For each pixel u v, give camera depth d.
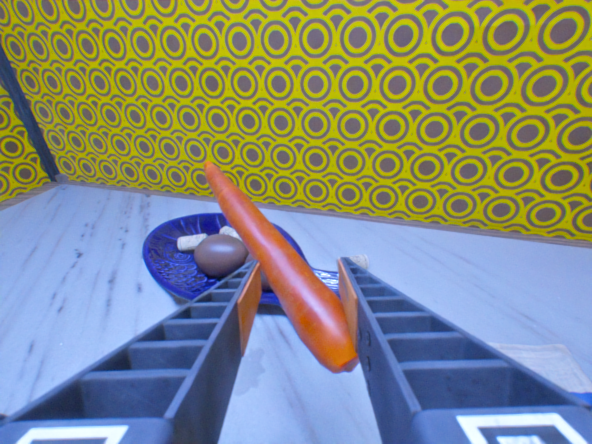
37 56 0.633
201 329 0.099
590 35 0.381
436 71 0.446
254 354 0.340
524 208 0.506
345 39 0.459
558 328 0.358
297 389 0.305
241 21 0.488
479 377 0.071
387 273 0.449
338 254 0.491
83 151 0.729
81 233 0.568
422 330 0.098
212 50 0.524
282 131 0.560
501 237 0.519
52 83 0.656
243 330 0.120
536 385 0.066
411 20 0.425
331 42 0.467
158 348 0.085
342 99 0.503
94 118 0.671
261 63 0.512
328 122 0.528
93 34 0.573
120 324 0.382
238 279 0.139
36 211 0.649
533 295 0.403
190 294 0.377
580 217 0.488
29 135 0.727
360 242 0.517
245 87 0.540
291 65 0.500
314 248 0.507
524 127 0.449
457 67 0.437
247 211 0.188
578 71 0.401
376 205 0.580
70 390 0.070
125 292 0.431
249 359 0.335
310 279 0.158
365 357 0.103
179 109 0.599
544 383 0.064
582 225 0.493
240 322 0.117
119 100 0.629
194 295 0.375
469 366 0.071
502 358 0.073
